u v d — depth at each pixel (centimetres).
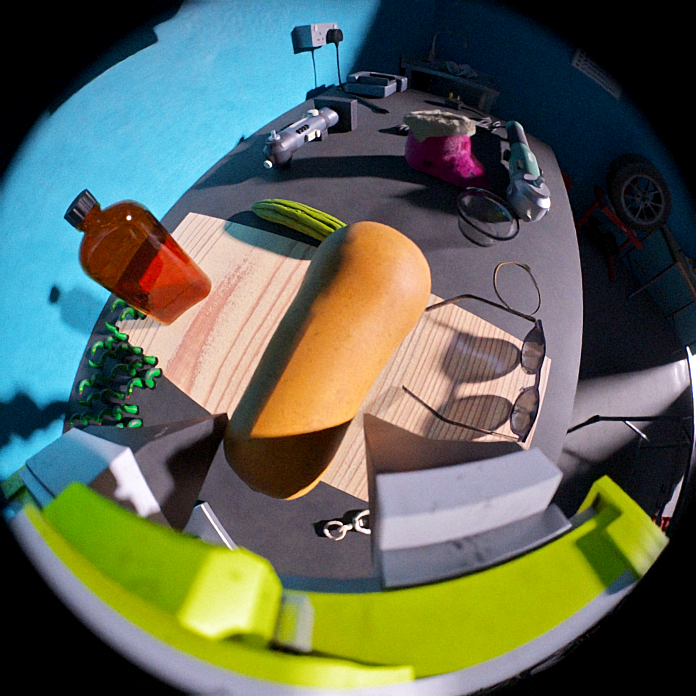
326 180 34.6
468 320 27.2
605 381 106.2
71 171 12.9
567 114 69.1
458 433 23.8
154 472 5.3
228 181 36.5
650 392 97.0
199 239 32.5
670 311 101.2
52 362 21.9
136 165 24.1
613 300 122.6
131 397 26.1
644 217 66.0
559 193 35.1
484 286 28.4
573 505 86.2
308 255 30.3
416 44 64.9
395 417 24.6
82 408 25.7
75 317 25.6
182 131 27.6
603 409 101.2
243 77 28.2
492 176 35.2
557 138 95.7
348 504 22.4
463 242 30.4
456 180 32.2
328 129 40.5
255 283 29.5
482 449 5.0
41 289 16.6
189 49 13.1
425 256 29.8
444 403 24.8
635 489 75.2
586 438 97.9
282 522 21.9
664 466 69.4
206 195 35.8
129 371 25.2
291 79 38.5
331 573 19.8
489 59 66.7
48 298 18.6
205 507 21.4
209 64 19.4
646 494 68.4
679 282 72.7
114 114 13.0
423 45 70.5
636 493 73.4
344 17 26.5
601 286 126.3
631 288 125.7
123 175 22.9
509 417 23.8
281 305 28.5
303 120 32.1
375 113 43.0
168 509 5.4
